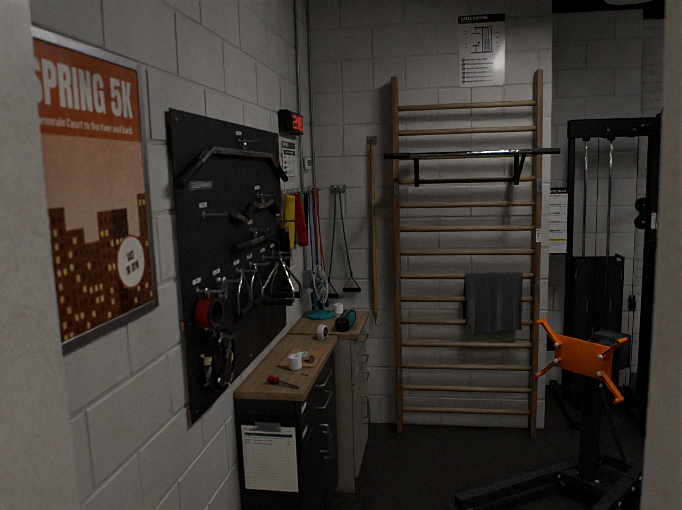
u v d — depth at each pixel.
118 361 1.381
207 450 1.921
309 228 3.565
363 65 3.559
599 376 2.605
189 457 1.779
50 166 1.119
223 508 2.060
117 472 1.372
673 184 0.764
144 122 1.488
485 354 3.701
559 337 2.772
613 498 2.637
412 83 3.528
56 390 0.996
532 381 3.527
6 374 0.876
